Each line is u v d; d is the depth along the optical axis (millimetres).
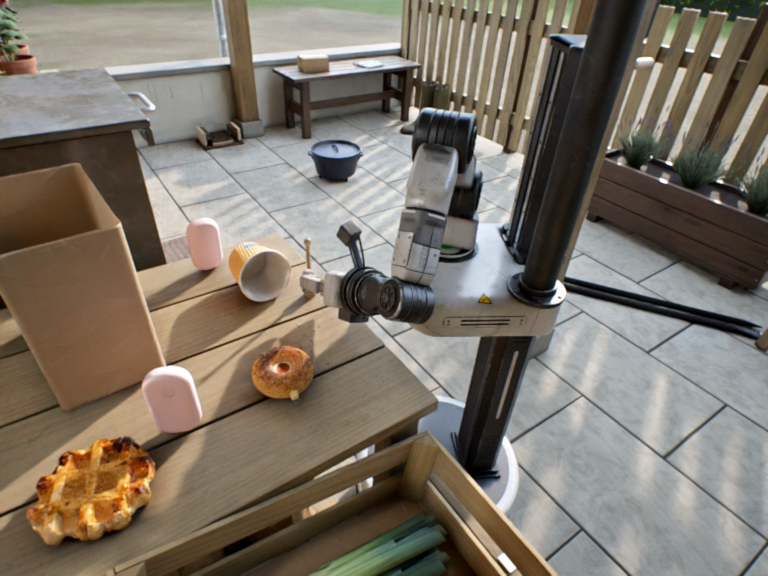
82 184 672
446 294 749
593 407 1667
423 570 593
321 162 2953
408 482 686
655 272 2369
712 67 2330
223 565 539
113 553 470
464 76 3653
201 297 797
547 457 1500
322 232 2562
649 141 2499
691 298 2205
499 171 3317
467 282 777
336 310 783
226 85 3530
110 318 574
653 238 2497
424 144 562
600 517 1349
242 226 2581
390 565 565
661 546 1290
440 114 566
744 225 2134
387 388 653
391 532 595
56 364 561
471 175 713
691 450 1540
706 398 1719
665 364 1855
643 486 1431
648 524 1338
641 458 1509
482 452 1161
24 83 930
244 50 3320
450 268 808
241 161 3290
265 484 534
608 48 534
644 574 1231
